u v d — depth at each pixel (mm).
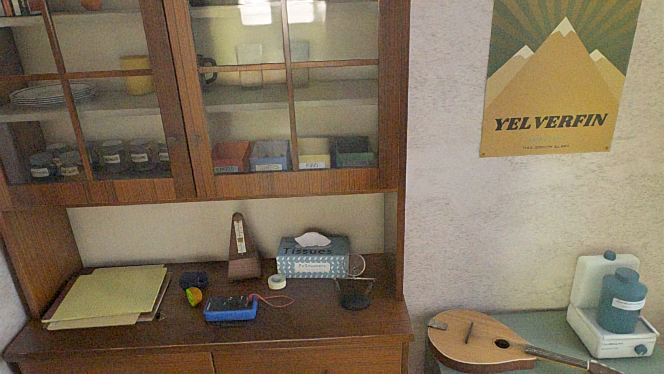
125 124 1401
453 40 1341
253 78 1356
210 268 1562
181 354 1255
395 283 1346
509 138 1464
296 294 1413
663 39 1355
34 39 1297
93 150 1376
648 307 1752
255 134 1424
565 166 1510
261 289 1443
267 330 1271
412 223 1581
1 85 1235
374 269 1517
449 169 1504
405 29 1055
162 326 1304
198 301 1365
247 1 1243
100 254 1581
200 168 1156
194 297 1354
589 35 1344
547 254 1645
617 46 1358
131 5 1268
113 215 1523
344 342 1242
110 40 1303
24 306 1355
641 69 1389
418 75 1379
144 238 1560
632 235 1622
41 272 1367
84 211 1514
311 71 1352
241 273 1478
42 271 1372
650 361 1477
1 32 1245
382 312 1320
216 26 1295
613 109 1435
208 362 1269
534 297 1720
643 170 1523
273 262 1580
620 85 1405
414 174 1508
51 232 1425
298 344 1241
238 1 1168
